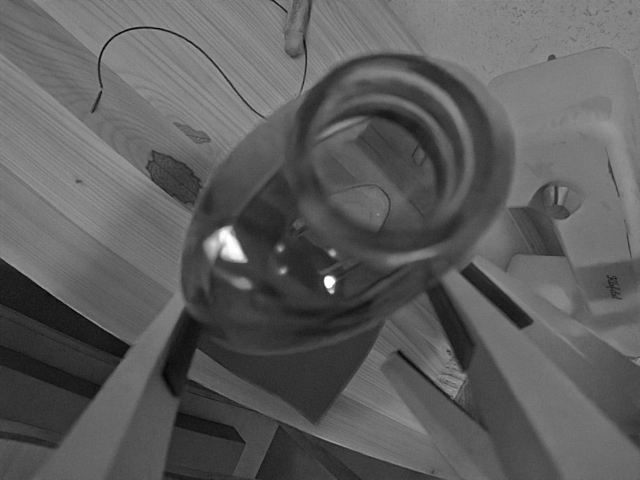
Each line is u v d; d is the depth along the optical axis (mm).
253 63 320
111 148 255
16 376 551
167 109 279
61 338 695
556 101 181
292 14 316
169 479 409
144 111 268
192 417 849
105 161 253
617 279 238
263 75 327
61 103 228
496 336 66
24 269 218
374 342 412
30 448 315
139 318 271
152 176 275
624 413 102
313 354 367
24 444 312
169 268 286
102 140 250
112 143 255
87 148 244
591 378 107
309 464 1250
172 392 69
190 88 288
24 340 633
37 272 224
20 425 335
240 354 319
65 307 804
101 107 247
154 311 279
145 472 52
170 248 286
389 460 441
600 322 305
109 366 747
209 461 787
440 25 432
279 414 346
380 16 409
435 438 96
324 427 378
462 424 90
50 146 226
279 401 346
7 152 208
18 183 214
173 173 285
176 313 82
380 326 417
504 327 68
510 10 357
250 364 325
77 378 689
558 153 184
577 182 192
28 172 218
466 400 519
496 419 59
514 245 454
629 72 169
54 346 673
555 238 674
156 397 63
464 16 400
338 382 385
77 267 243
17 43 205
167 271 285
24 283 741
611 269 234
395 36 424
